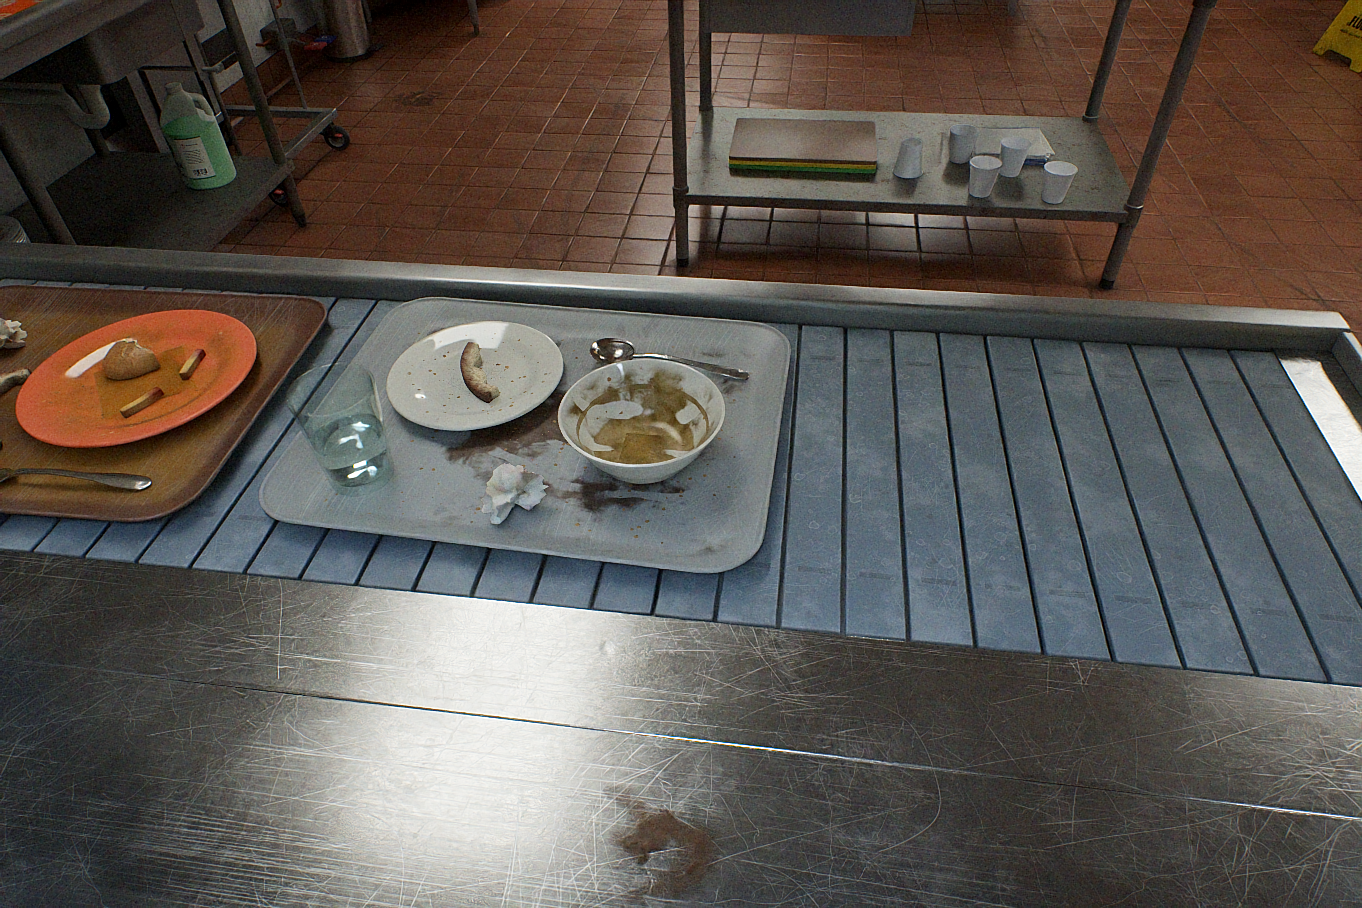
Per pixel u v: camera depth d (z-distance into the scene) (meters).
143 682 0.661
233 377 0.911
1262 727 0.610
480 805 0.584
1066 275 2.701
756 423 0.857
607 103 3.804
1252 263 2.721
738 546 0.735
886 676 0.648
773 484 0.804
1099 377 0.904
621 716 0.630
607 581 0.726
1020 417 0.862
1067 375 0.908
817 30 2.266
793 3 2.231
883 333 0.971
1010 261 2.768
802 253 2.840
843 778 0.591
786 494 0.807
